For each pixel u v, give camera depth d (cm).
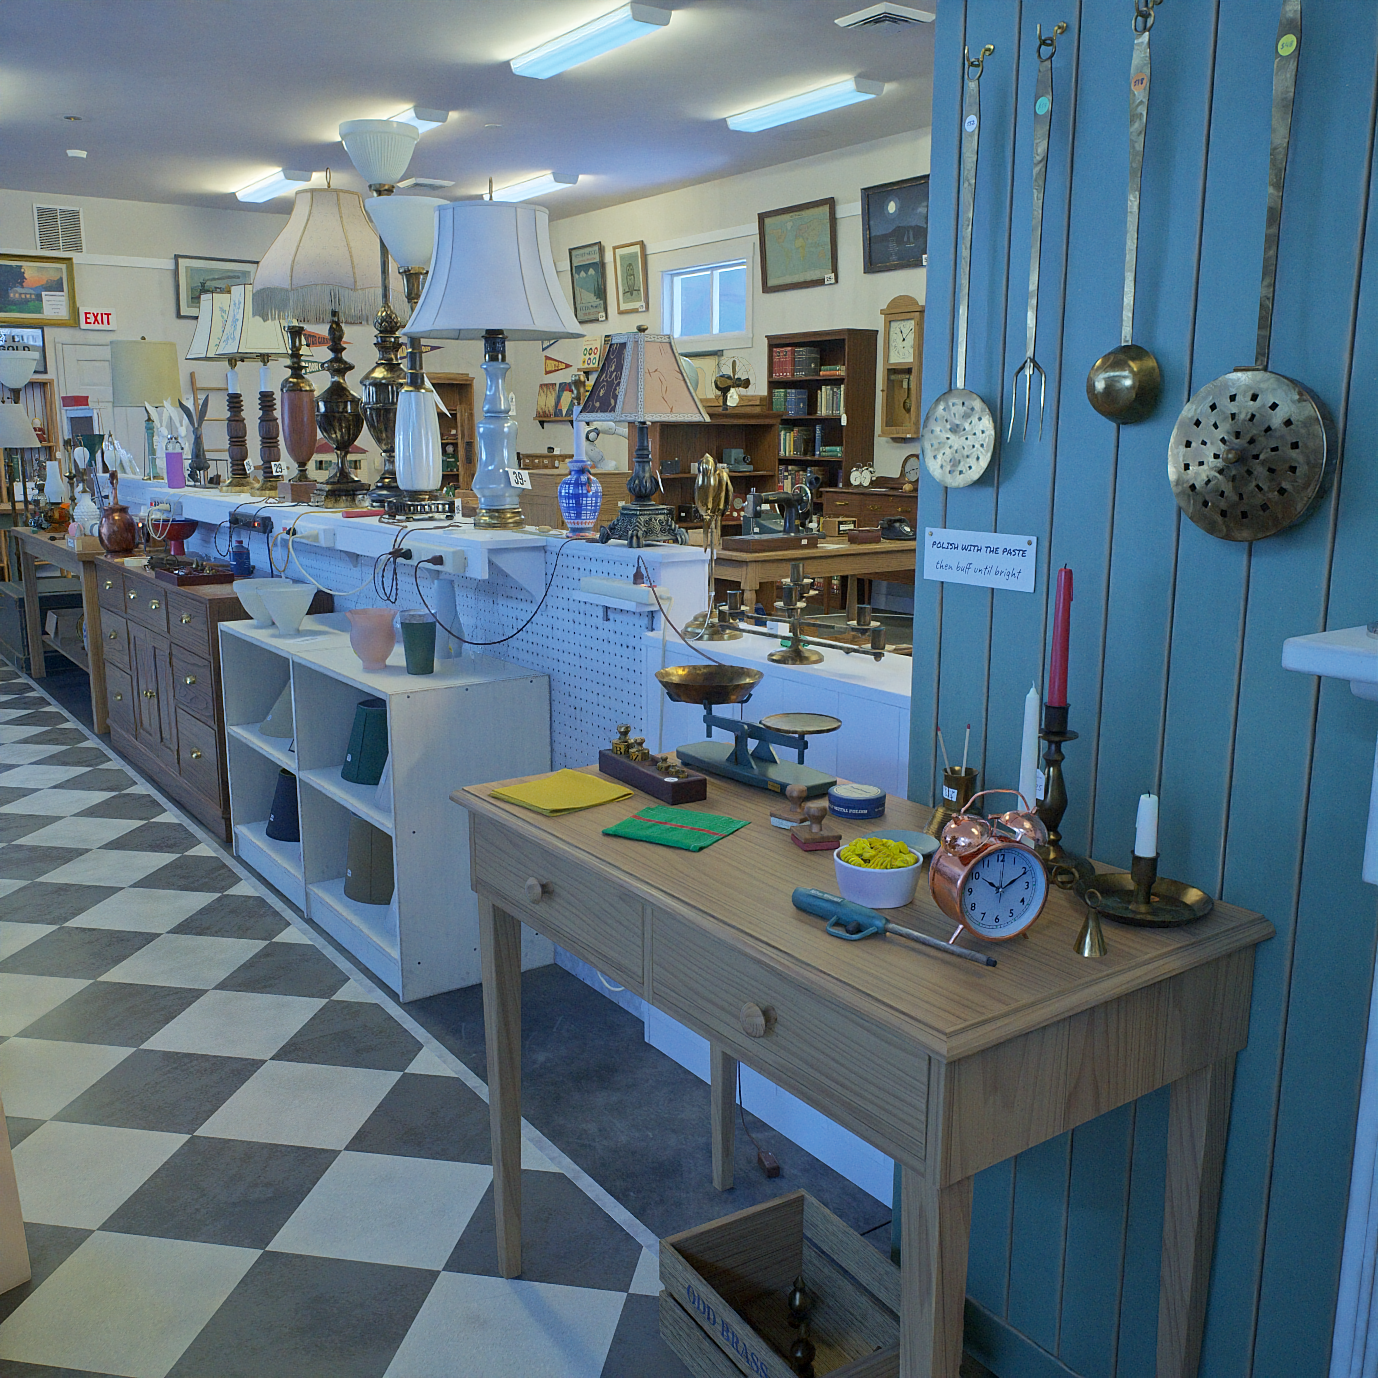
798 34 670.2
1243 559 140.6
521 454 1317.3
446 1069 273.8
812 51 700.6
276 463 479.9
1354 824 133.8
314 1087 266.4
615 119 855.9
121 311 1174.1
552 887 174.2
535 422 1356.7
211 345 490.5
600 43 661.3
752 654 244.7
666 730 265.6
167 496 507.3
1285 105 128.6
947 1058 113.6
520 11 632.8
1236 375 133.8
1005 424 165.1
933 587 178.2
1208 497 137.3
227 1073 272.2
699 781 185.5
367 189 1108.8
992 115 161.4
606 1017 297.9
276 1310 199.2
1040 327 159.0
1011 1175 178.9
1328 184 128.7
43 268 1128.3
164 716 470.5
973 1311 187.7
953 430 168.5
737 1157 240.8
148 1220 221.8
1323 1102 140.0
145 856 409.5
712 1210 224.6
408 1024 294.3
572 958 320.3
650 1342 192.2
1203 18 137.4
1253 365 137.2
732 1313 174.6
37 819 448.0
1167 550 148.1
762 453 859.2
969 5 162.4
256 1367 187.2
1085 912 143.6
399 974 304.6
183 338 1207.8
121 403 608.0
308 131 890.4
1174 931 138.2
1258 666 140.5
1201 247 140.9
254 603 384.4
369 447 1326.3
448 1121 253.4
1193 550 145.4
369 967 324.2
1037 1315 177.8
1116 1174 164.0
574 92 786.6
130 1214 223.5
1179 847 151.1
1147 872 142.0
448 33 668.2
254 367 1248.5
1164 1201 151.7
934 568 177.5
